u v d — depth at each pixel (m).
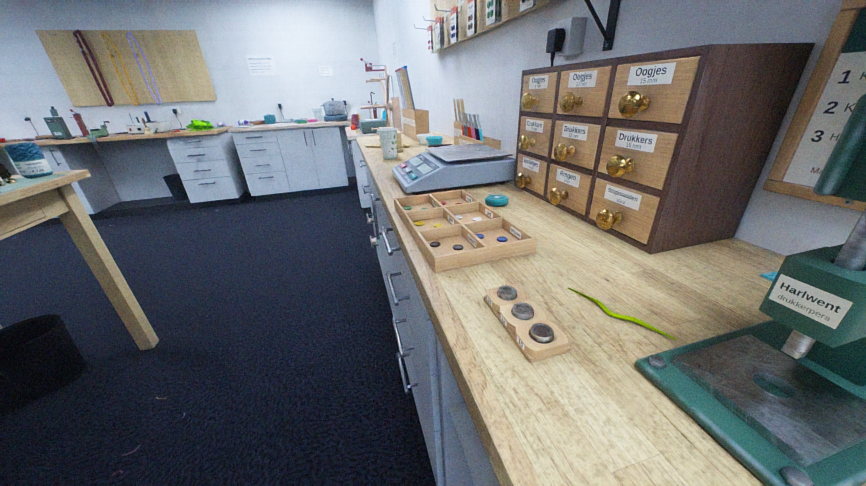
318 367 1.461
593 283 0.410
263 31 3.607
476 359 0.303
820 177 0.182
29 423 1.262
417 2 2.014
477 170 0.803
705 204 0.459
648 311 0.356
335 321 1.754
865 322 0.192
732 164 0.440
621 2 0.643
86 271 2.413
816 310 0.198
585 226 0.576
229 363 1.506
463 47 1.434
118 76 3.409
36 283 2.278
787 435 0.209
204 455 1.119
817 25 0.392
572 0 0.768
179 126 3.759
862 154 0.171
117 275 1.462
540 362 0.296
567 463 0.216
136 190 3.830
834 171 0.176
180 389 1.381
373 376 1.401
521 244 0.475
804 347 0.220
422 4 1.920
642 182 0.465
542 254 0.487
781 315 0.215
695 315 0.346
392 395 1.309
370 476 1.035
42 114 3.391
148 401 1.332
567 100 0.545
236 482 1.035
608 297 0.382
